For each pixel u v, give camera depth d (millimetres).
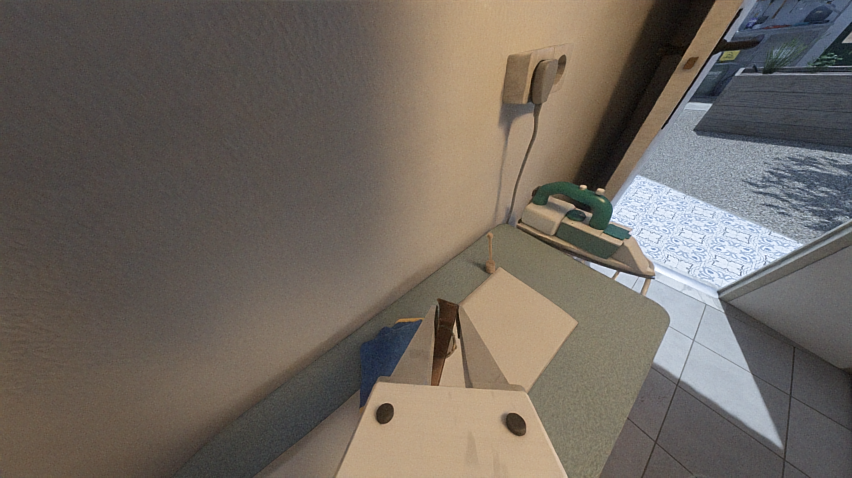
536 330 315
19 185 109
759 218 1394
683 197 1664
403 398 69
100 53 106
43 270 130
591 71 461
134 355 189
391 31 186
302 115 178
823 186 1522
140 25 109
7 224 113
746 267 1148
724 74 3158
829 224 1269
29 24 90
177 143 140
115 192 134
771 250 1199
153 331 189
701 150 2179
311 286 282
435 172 318
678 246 1325
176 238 166
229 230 187
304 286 275
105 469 227
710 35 376
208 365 244
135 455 243
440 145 295
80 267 140
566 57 312
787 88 1941
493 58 273
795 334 855
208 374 251
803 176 1639
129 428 221
